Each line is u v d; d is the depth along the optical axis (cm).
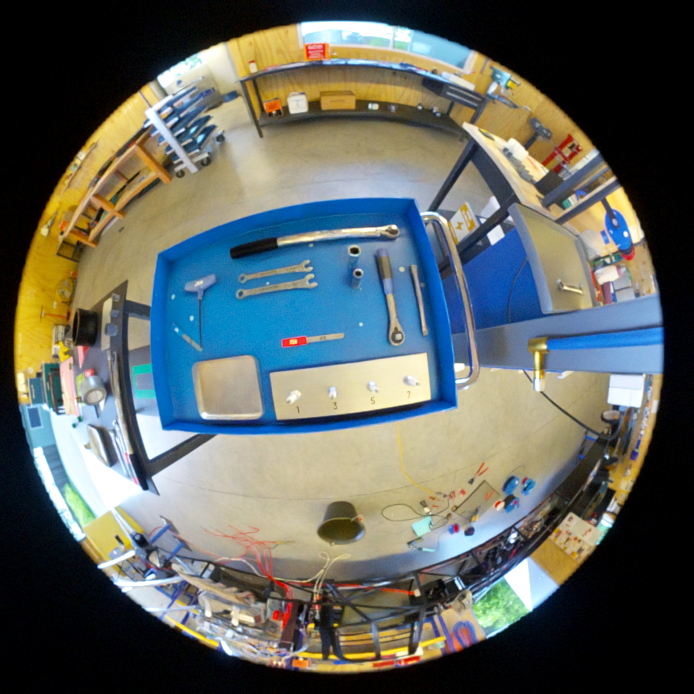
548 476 113.4
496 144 32.3
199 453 116.7
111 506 80.9
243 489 115.7
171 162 129.3
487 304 66.4
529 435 116.6
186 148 98.4
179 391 38.7
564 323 18.3
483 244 99.8
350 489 116.0
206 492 115.2
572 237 16.8
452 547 111.9
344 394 35.7
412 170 125.0
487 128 106.1
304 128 128.1
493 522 112.5
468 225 81.6
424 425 117.6
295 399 33.0
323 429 33.5
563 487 74.1
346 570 111.7
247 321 39.2
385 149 126.2
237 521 114.2
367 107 106.9
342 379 35.8
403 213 40.1
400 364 35.9
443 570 78.9
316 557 112.7
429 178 124.7
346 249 39.7
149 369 96.9
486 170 46.1
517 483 108.0
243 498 115.4
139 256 123.1
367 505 115.4
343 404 35.6
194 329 39.2
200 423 38.4
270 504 115.3
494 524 112.3
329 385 35.8
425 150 126.6
